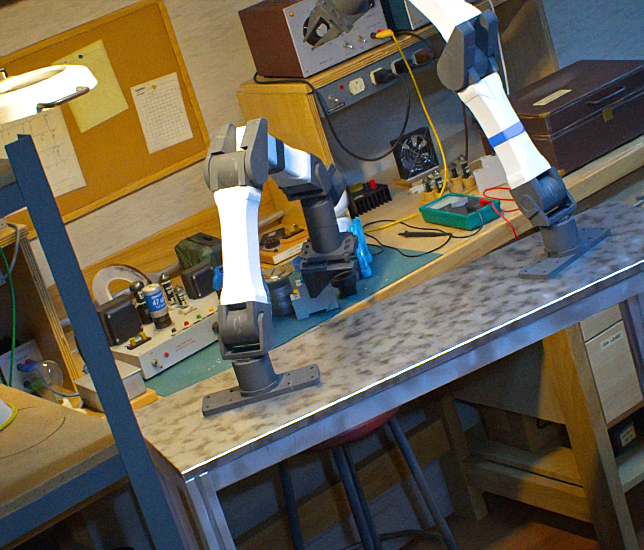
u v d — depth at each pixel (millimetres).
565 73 3670
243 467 2558
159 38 3554
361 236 3246
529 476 3851
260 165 2735
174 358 3076
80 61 3450
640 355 3166
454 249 3238
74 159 3459
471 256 3258
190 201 3650
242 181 2706
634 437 3776
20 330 3206
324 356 2794
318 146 3494
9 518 1827
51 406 2074
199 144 3637
